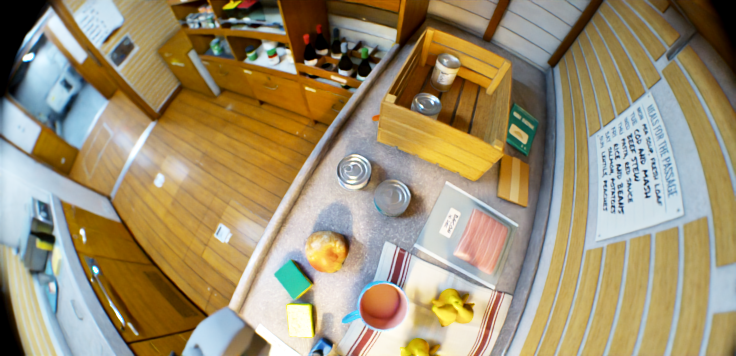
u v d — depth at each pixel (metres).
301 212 0.577
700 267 0.084
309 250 0.503
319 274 0.535
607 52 0.373
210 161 1.583
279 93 1.454
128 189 1.454
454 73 0.632
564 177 0.528
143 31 0.975
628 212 0.263
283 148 1.641
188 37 1.100
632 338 0.159
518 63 0.828
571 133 0.543
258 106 1.753
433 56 0.703
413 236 0.575
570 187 0.486
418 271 0.548
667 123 0.181
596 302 0.271
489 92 0.717
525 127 0.688
